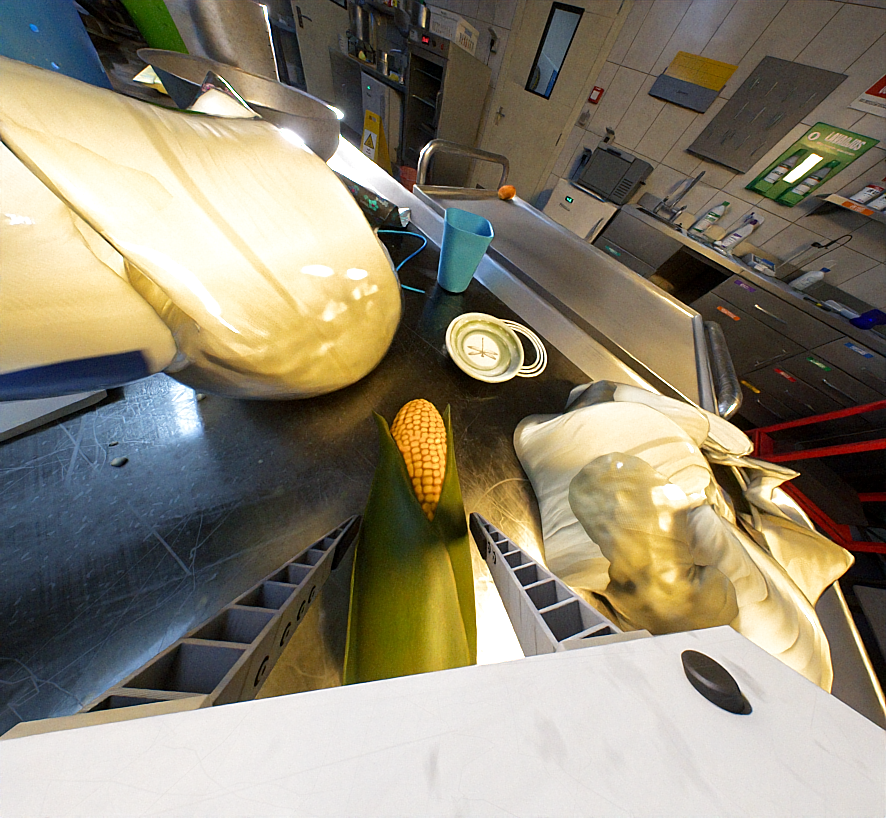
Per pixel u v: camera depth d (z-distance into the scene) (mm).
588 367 293
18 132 56
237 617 52
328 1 2651
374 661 77
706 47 1386
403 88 2283
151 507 113
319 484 138
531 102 2128
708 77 1417
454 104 2110
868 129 1163
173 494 118
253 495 127
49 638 85
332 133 378
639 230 1511
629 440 140
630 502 125
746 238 1578
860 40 1095
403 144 2565
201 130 96
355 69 2648
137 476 118
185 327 91
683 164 1639
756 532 119
